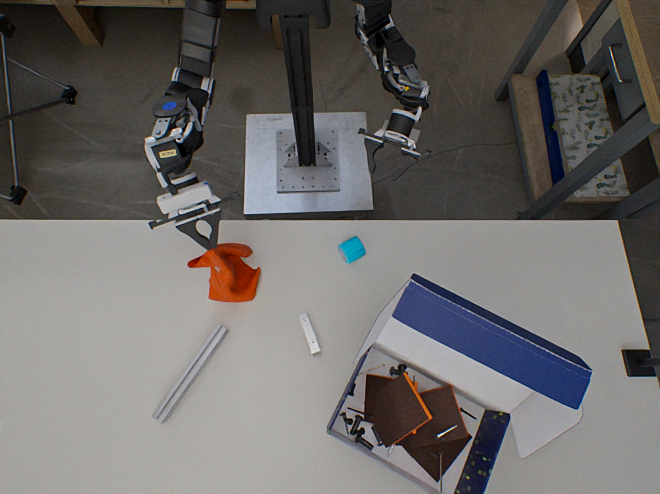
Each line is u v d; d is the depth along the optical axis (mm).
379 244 1012
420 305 628
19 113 1758
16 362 903
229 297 912
